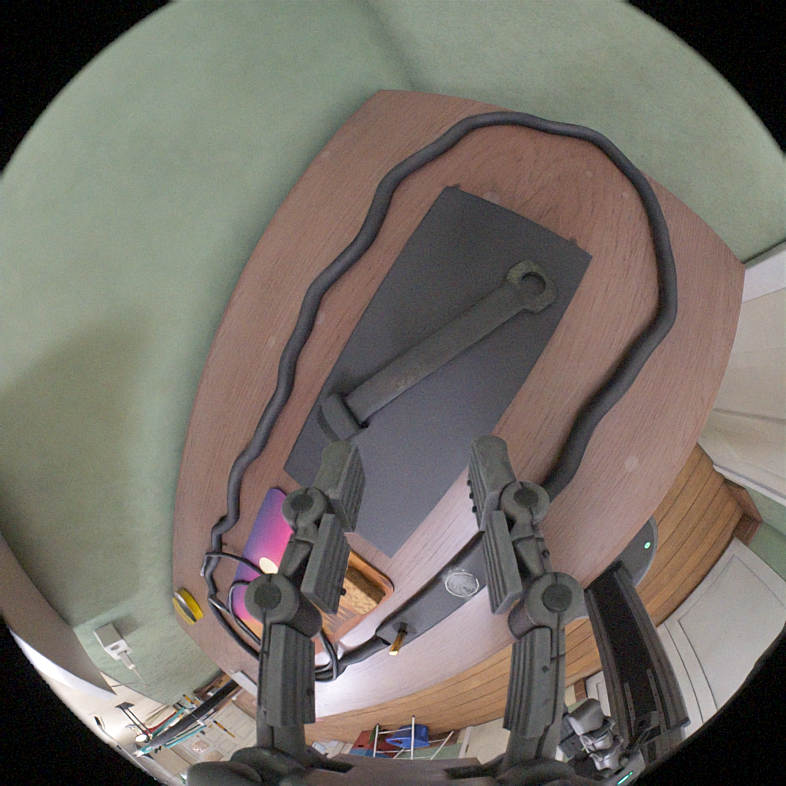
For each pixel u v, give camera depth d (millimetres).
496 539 65
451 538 193
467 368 182
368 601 197
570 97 133
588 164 140
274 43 80
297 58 111
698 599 523
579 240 153
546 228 157
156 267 172
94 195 76
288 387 221
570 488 164
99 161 59
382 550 208
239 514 267
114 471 215
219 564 297
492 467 86
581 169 143
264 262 239
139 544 288
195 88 77
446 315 184
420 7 71
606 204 141
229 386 258
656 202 114
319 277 202
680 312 129
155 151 98
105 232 106
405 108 184
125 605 265
